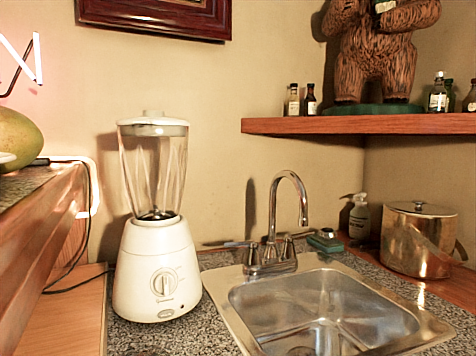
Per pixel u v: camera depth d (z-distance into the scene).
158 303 0.505
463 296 0.616
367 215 0.936
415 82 0.858
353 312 0.686
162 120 0.487
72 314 0.517
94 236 0.737
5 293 0.199
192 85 0.782
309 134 0.923
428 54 0.820
